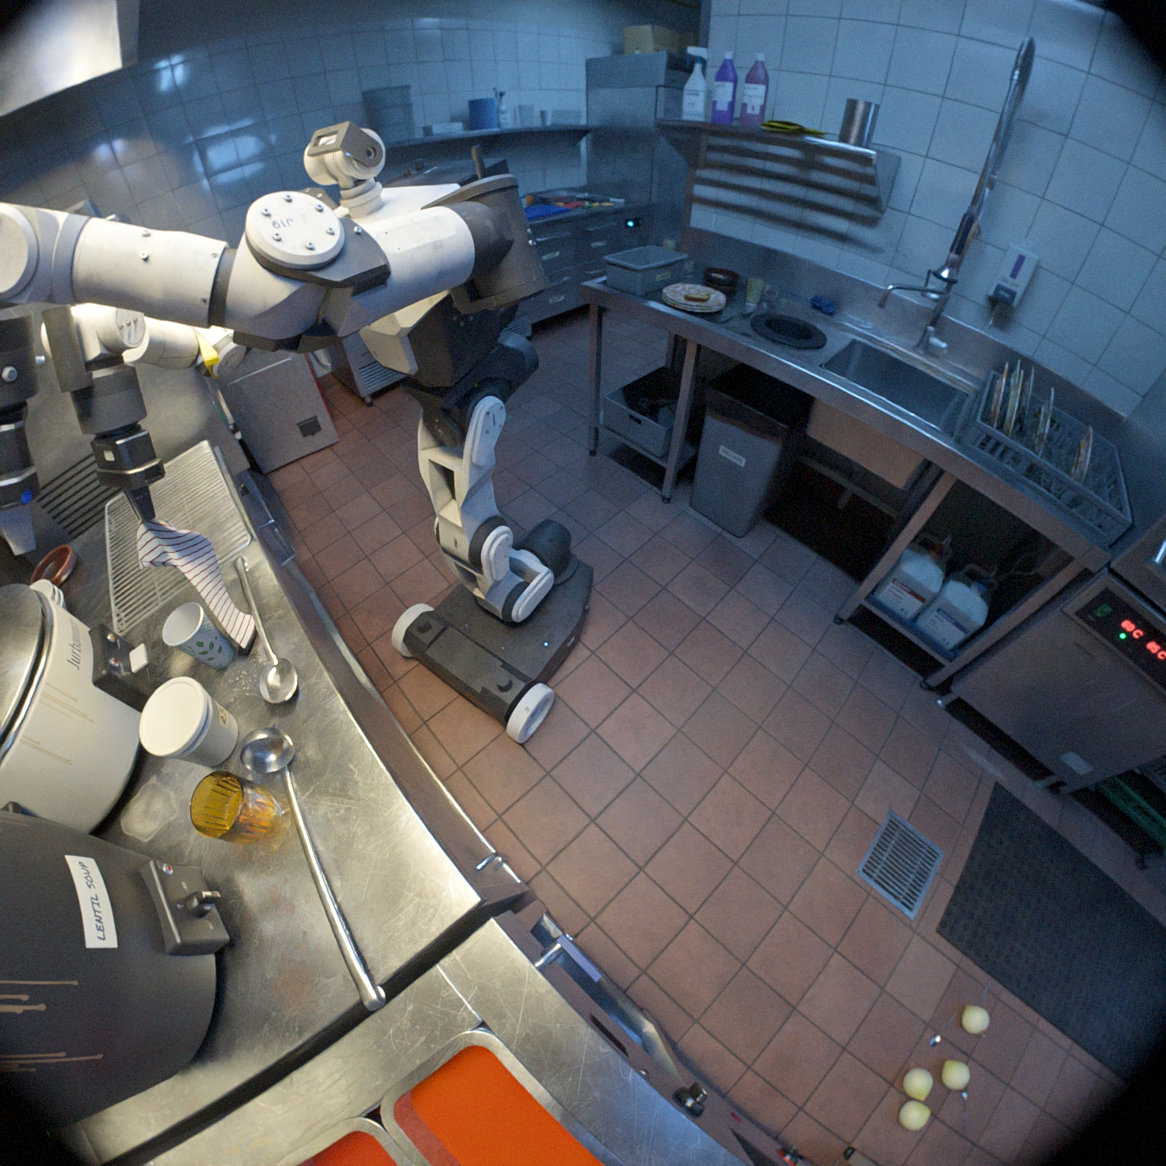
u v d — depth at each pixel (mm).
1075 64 485
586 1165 284
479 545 1063
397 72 1870
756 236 1611
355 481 2242
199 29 1104
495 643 1454
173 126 1340
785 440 1483
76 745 408
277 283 280
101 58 652
